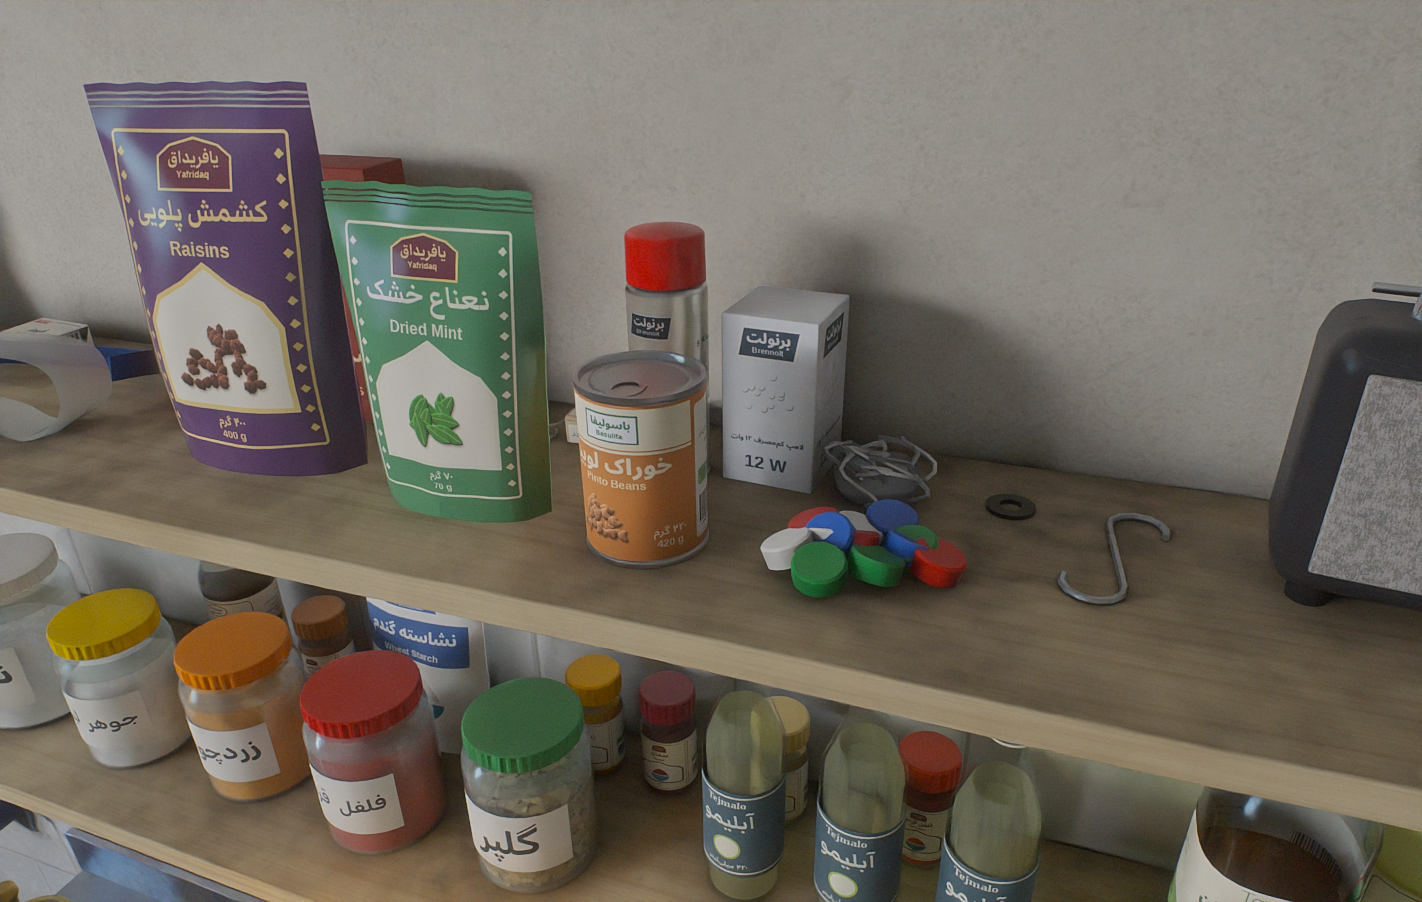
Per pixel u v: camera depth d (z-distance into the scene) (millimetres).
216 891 1337
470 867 787
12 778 875
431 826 816
